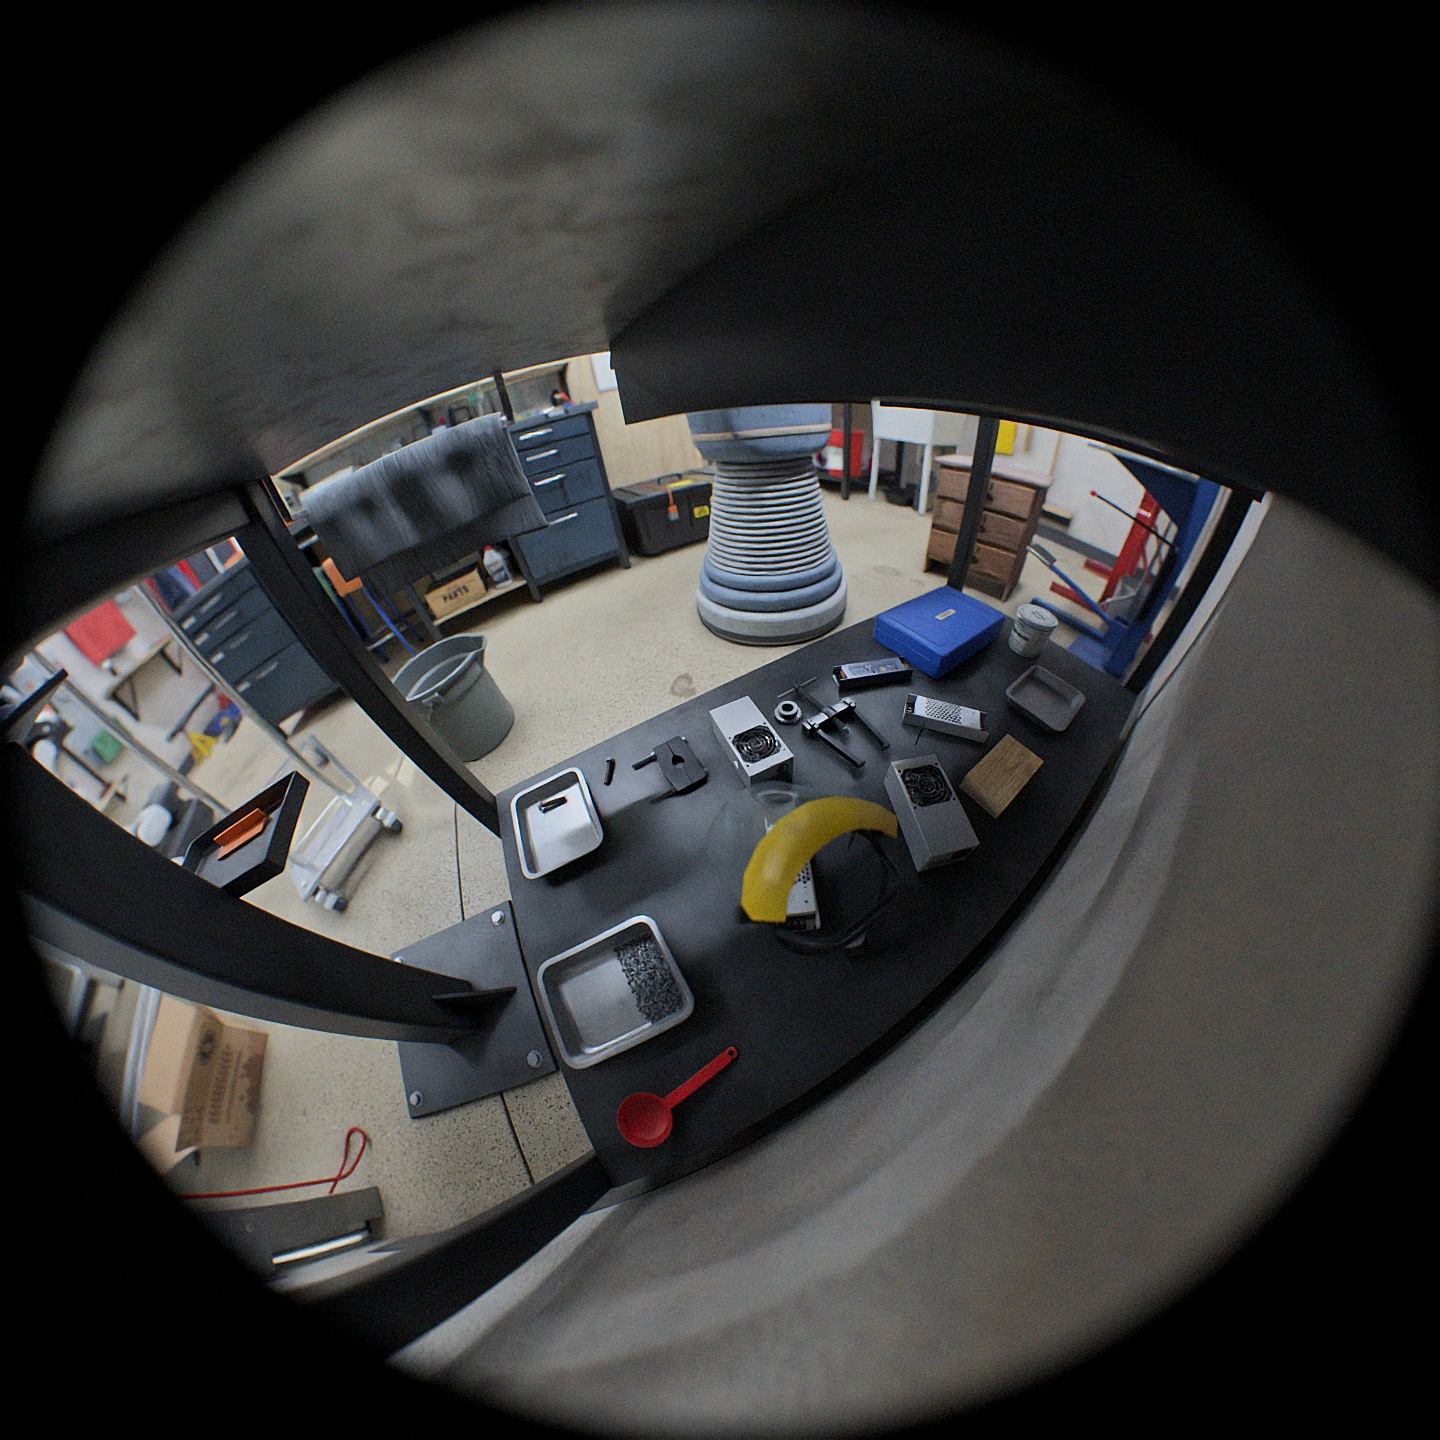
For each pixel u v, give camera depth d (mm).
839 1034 361
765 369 178
